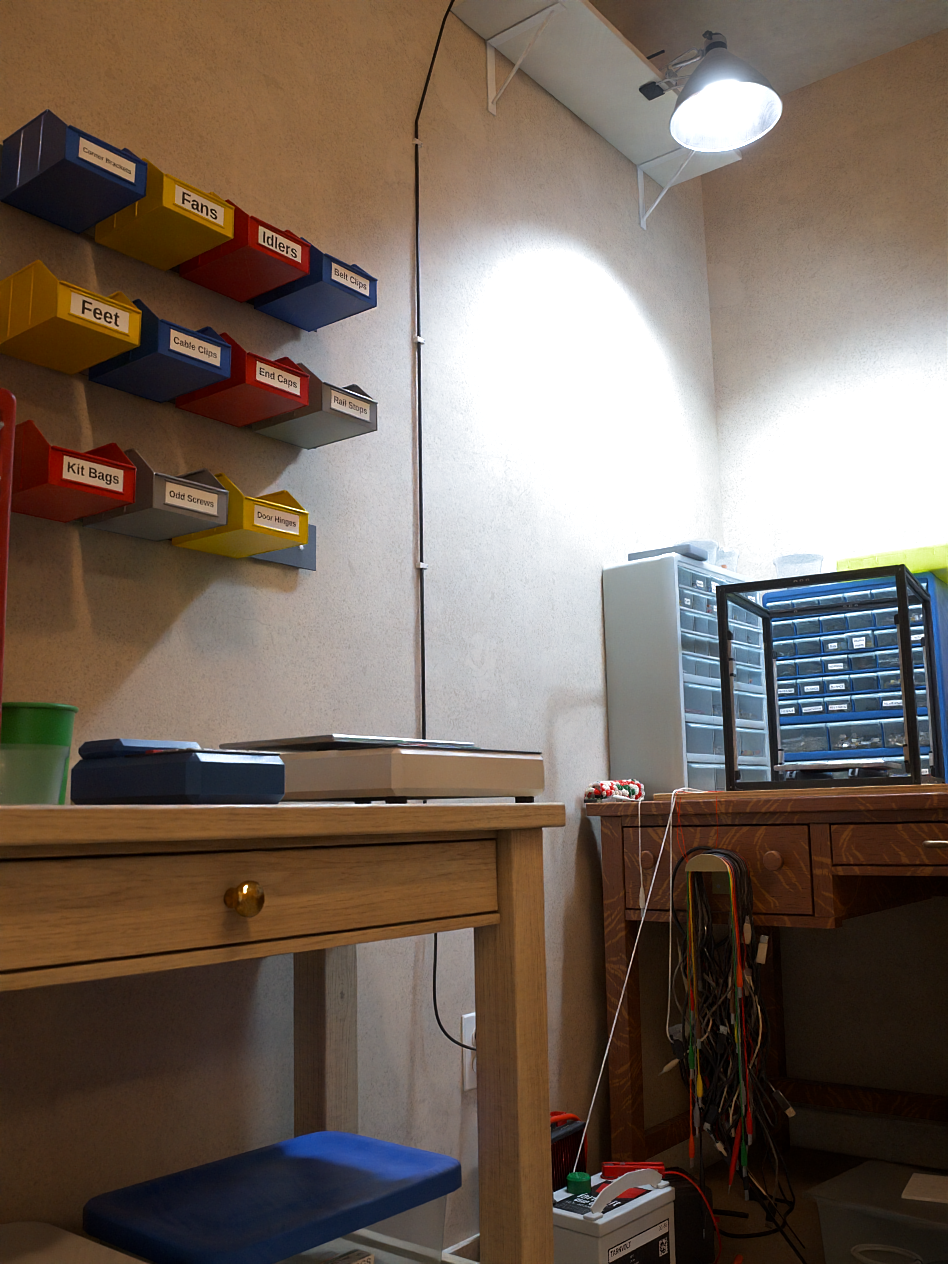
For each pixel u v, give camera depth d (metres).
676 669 2.100
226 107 1.580
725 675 1.911
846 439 2.522
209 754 0.954
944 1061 2.247
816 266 2.611
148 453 1.412
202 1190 1.147
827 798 1.748
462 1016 1.756
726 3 2.392
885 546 2.441
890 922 2.347
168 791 0.948
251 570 1.525
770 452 2.636
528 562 2.040
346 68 1.796
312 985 1.430
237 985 1.427
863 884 1.852
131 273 1.421
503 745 1.920
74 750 1.285
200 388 1.371
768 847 1.819
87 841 0.826
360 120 1.809
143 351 1.273
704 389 2.702
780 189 2.690
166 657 1.400
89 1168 1.237
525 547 2.037
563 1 2.023
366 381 1.750
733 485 2.687
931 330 2.426
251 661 1.507
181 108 1.515
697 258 2.759
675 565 2.131
